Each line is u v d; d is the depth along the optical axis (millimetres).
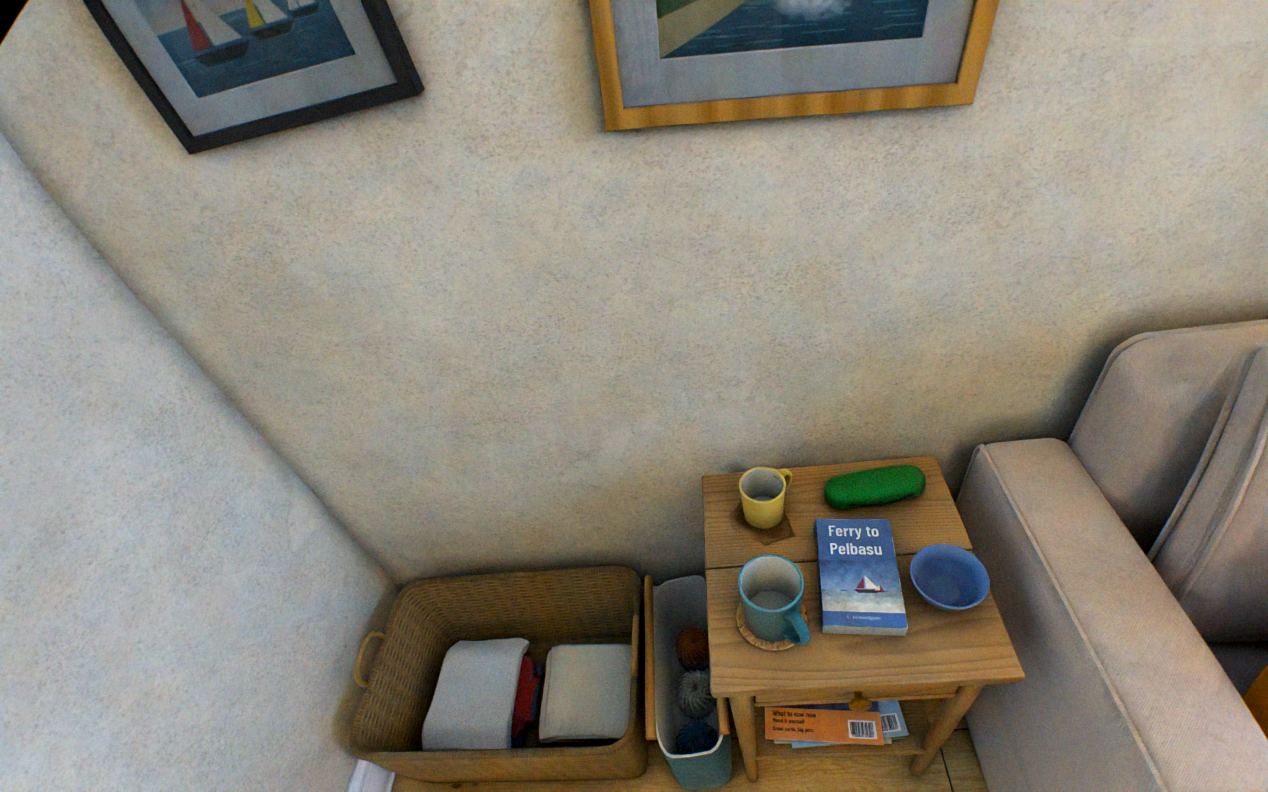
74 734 704
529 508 1195
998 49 607
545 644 1462
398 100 633
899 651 773
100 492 770
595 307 848
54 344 730
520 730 1282
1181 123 653
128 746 769
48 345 723
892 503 938
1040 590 799
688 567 1343
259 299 846
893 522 913
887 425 1008
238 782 932
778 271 801
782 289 821
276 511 1074
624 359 916
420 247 784
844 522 899
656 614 1229
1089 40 599
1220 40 592
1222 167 686
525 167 706
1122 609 725
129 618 791
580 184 721
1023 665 863
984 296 822
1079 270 789
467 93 648
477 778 1200
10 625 650
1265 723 668
